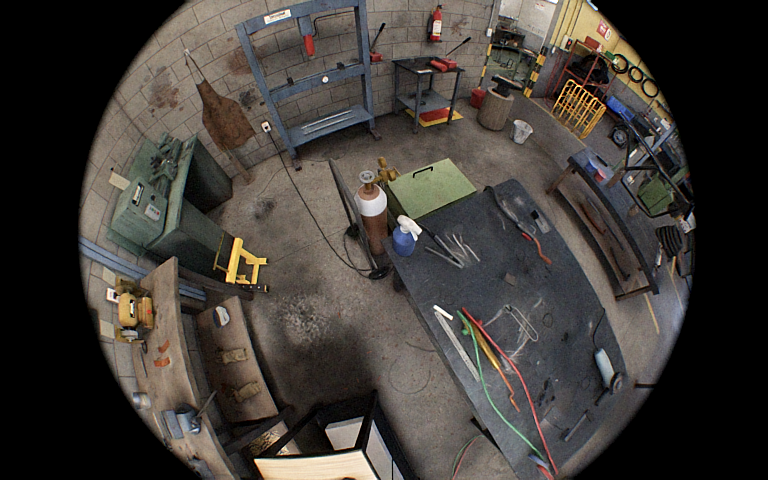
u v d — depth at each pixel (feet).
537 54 8.151
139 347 1.649
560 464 1.022
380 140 7.587
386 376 4.164
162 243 3.083
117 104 1.828
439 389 3.967
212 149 5.610
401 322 4.747
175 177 3.785
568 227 5.785
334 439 2.835
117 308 1.674
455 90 6.517
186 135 4.522
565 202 6.270
